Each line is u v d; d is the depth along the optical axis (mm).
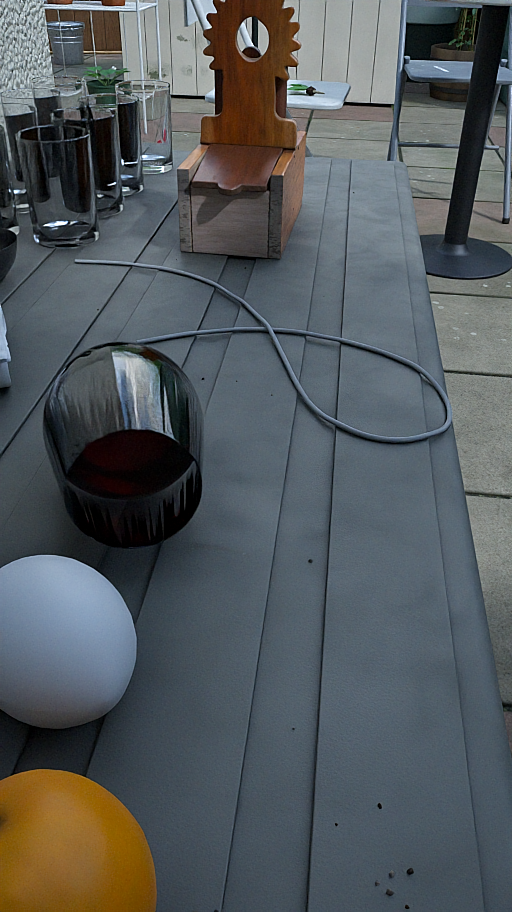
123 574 373
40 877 188
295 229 796
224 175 695
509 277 2176
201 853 258
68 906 187
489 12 1892
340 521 405
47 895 187
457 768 286
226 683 317
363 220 825
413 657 330
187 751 290
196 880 251
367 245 760
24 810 203
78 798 210
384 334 593
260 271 697
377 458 454
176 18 4100
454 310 1977
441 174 3090
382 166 1017
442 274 2160
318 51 4115
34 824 198
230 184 680
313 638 341
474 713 310
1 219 669
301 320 611
